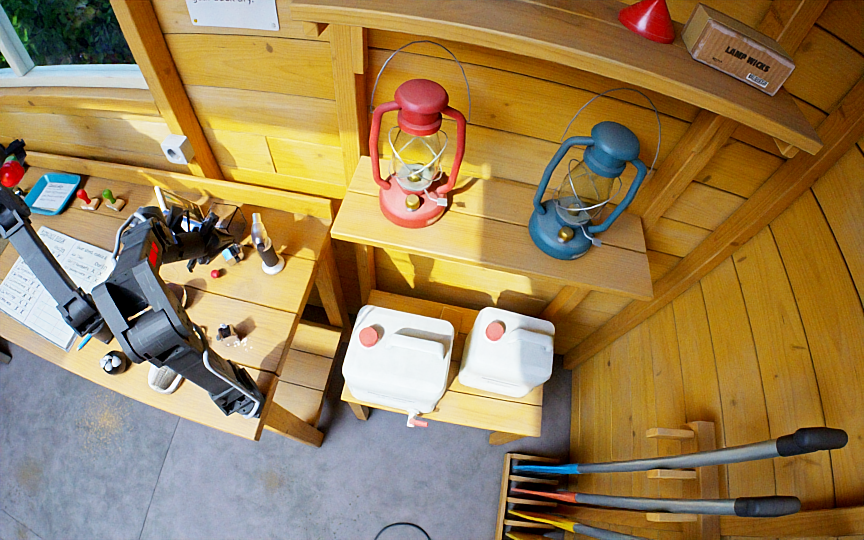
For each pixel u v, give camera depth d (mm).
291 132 887
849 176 516
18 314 745
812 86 507
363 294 1439
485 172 894
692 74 355
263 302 866
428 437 1556
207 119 884
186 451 1401
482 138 810
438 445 1542
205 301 850
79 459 1288
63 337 738
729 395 763
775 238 709
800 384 569
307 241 967
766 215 714
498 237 731
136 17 585
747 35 339
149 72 688
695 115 641
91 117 923
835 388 487
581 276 702
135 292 421
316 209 977
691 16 389
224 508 1308
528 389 1092
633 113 677
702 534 588
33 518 1096
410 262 1311
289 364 1453
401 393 925
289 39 674
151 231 557
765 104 354
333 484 1417
